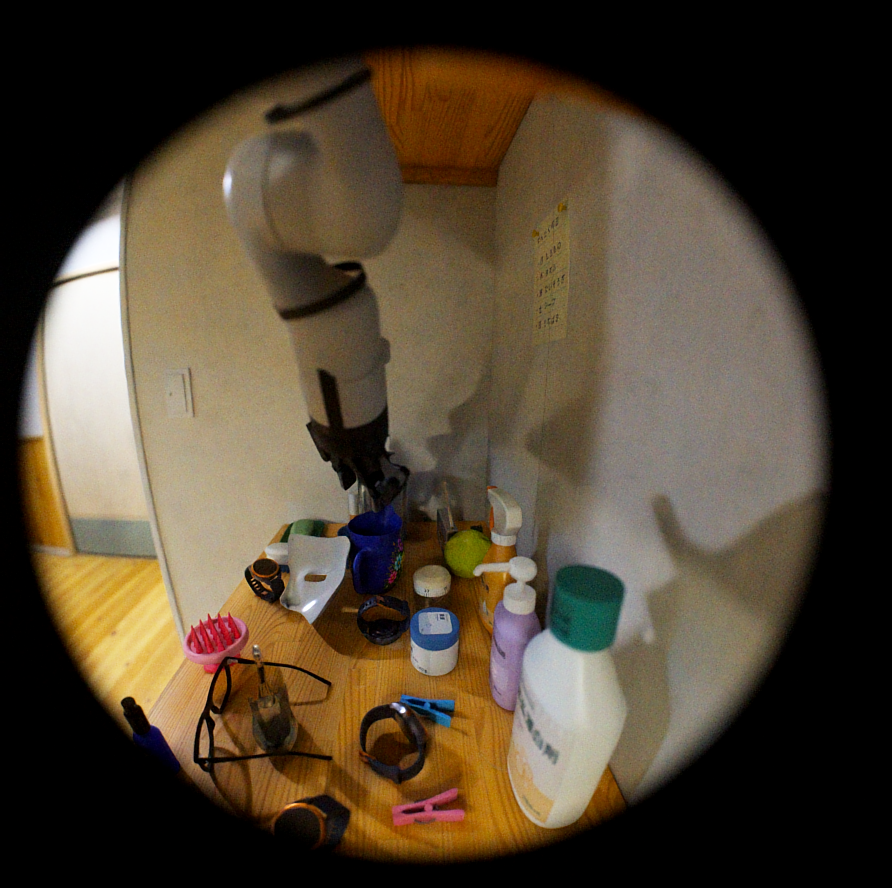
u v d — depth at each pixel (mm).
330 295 223
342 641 501
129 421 2016
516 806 281
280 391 833
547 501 514
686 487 246
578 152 373
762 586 177
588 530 394
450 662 443
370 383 287
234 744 334
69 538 2140
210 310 780
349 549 561
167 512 888
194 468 865
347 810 246
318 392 280
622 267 315
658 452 278
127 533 2184
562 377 459
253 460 869
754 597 182
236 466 870
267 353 811
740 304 191
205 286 767
